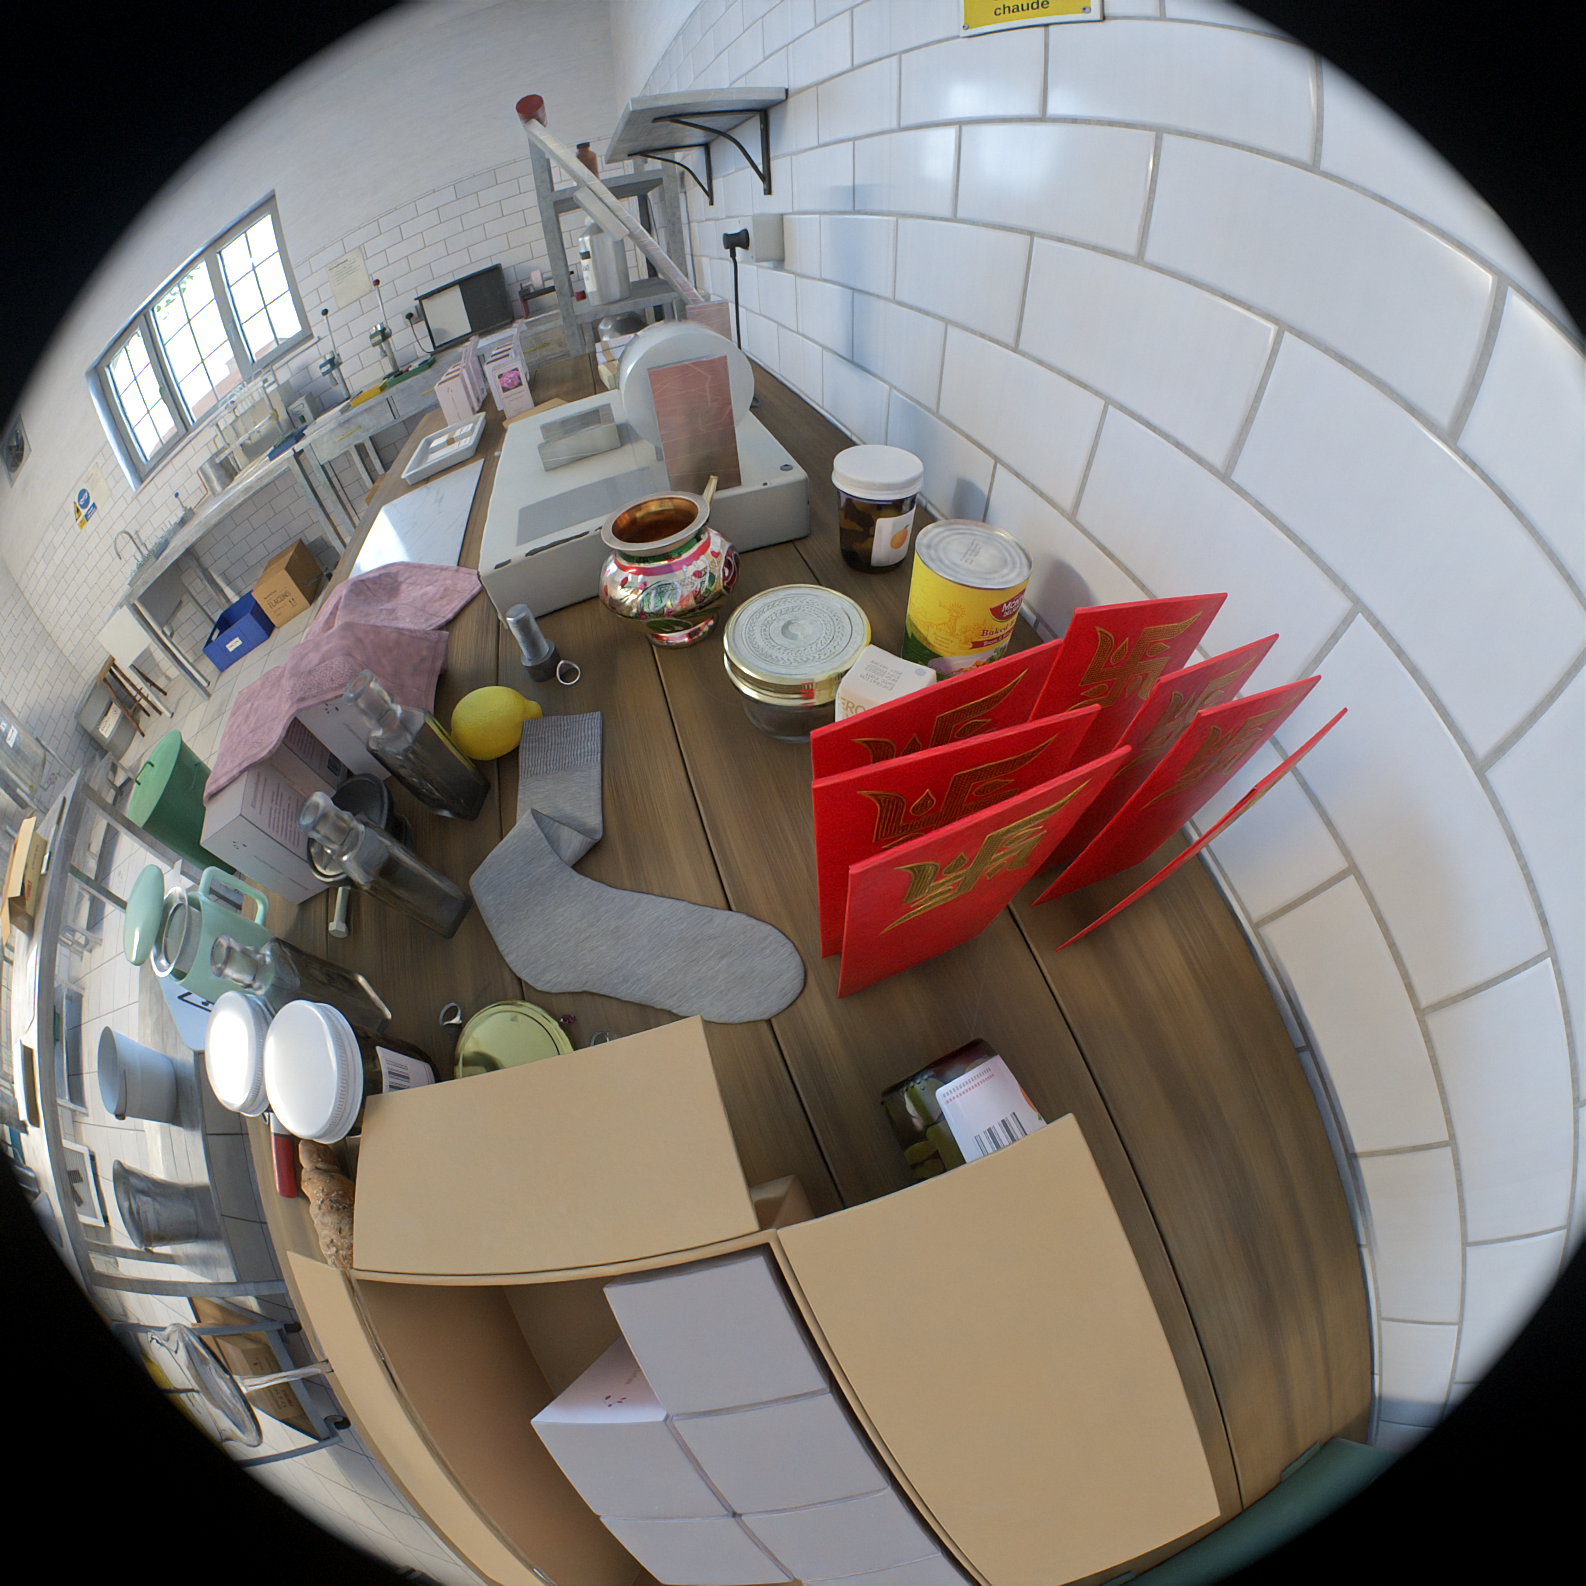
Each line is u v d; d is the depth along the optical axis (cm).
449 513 57.8
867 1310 11.1
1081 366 26.1
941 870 15.1
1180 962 28.1
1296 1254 16.4
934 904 18.2
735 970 28.9
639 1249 12.7
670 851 32.8
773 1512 6.5
